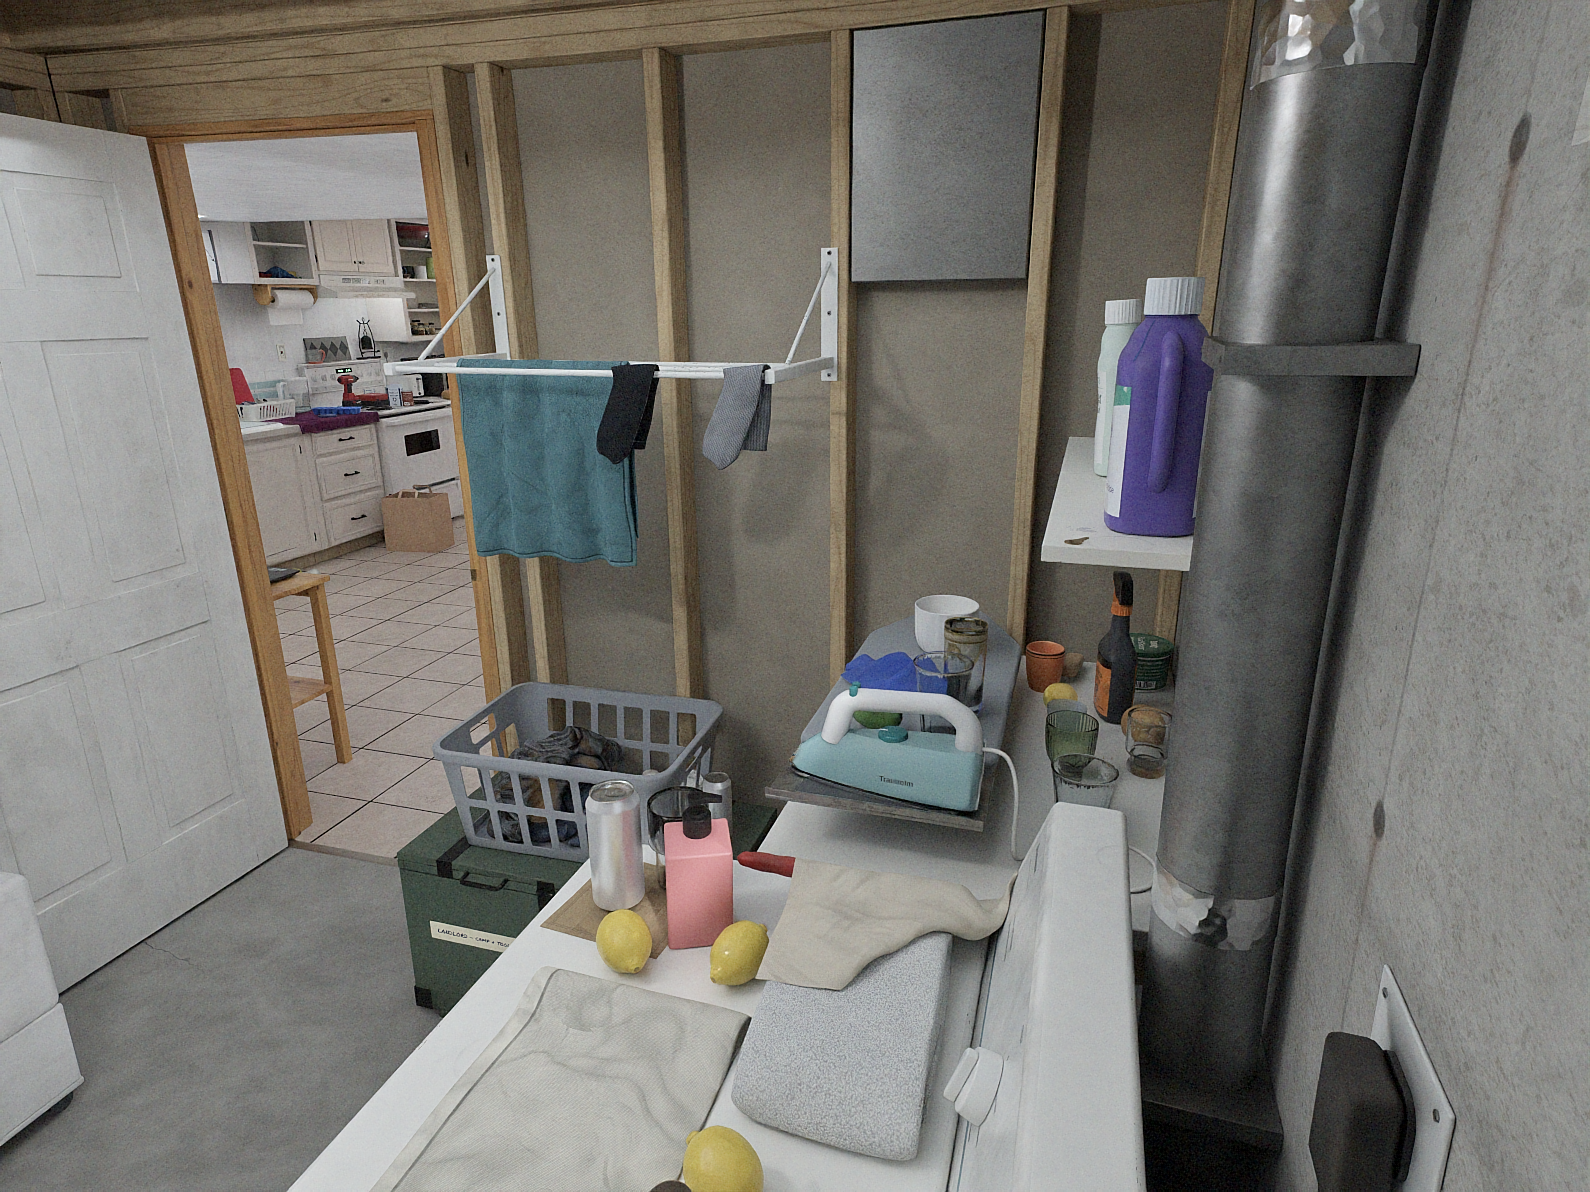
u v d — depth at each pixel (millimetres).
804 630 2325
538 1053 962
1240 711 746
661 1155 849
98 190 2295
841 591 2169
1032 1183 649
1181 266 1851
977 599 2167
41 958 1957
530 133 2178
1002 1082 806
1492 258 524
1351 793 688
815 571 2271
